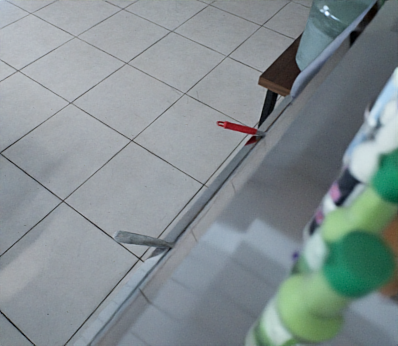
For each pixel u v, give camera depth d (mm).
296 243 360
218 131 2120
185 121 2161
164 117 2175
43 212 1746
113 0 2992
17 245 1637
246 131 982
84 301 1497
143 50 2581
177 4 2991
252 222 373
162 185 1869
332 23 1189
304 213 382
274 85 1266
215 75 2438
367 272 165
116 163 1946
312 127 463
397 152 211
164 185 1870
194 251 358
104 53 2542
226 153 2019
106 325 686
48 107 2190
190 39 2687
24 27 2702
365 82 521
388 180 209
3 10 2835
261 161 433
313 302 208
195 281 335
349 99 496
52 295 1507
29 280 1542
